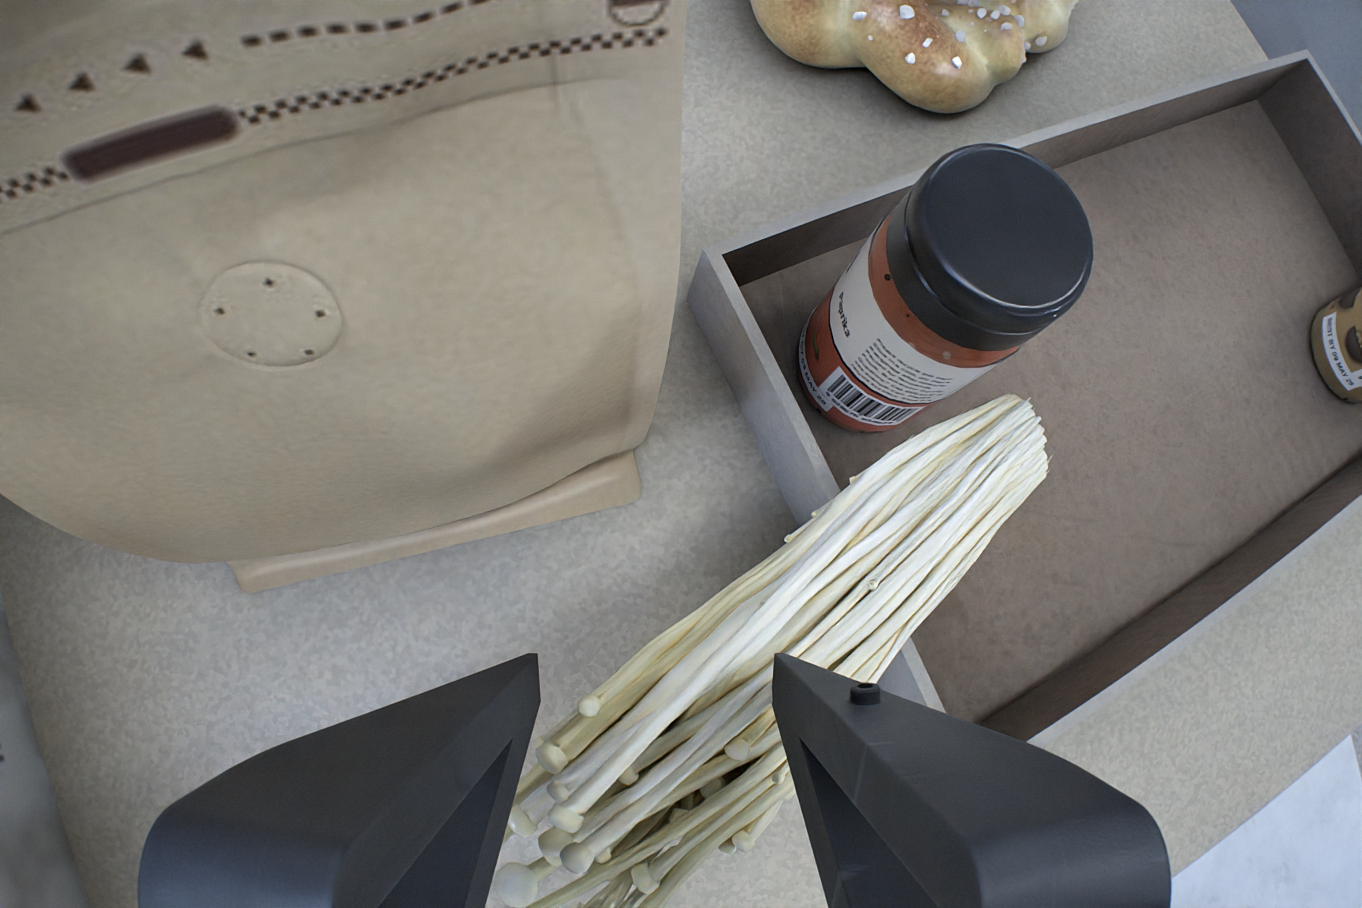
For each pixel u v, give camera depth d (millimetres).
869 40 270
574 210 116
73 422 121
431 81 90
